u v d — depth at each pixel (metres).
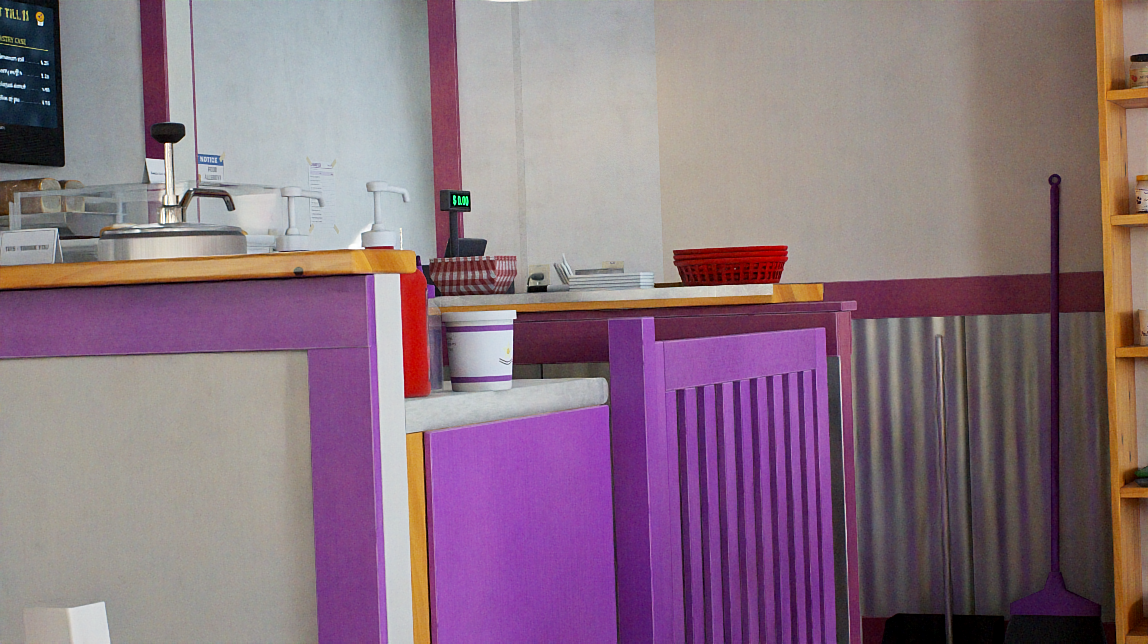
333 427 2.645
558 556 3.097
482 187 6.624
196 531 2.747
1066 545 5.954
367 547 2.630
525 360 4.549
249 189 8.255
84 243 4.847
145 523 2.776
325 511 2.652
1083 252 5.919
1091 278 5.895
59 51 7.179
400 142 9.415
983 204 6.023
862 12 6.146
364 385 2.627
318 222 8.732
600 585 3.239
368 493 2.628
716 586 3.640
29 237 2.848
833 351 4.287
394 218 9.342
